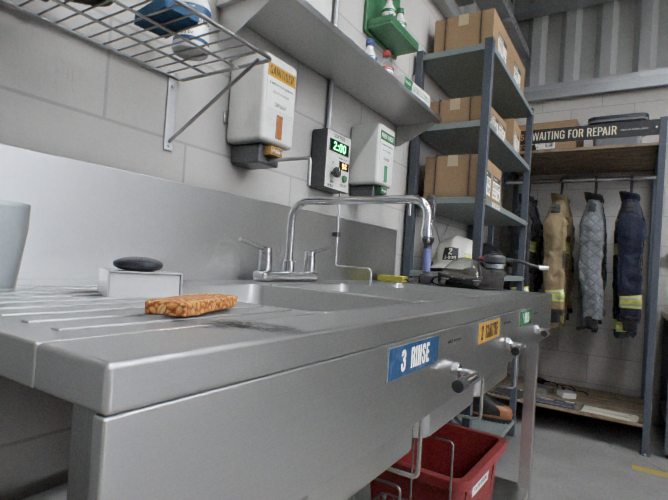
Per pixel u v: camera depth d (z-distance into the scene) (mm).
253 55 1164
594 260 2839
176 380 294
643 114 2829
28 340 304
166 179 1062
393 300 898
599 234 2828
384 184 1711
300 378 406
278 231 1360
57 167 832
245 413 349
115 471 261
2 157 760
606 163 3138
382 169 1689
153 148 1030
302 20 1199
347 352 473
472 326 849
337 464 467
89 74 903
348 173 1613
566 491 2107
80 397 268
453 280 1673
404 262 2151
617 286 2768
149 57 1011
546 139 2959
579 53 3697
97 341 313
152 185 998
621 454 2599
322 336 432
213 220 1147
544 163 3252
